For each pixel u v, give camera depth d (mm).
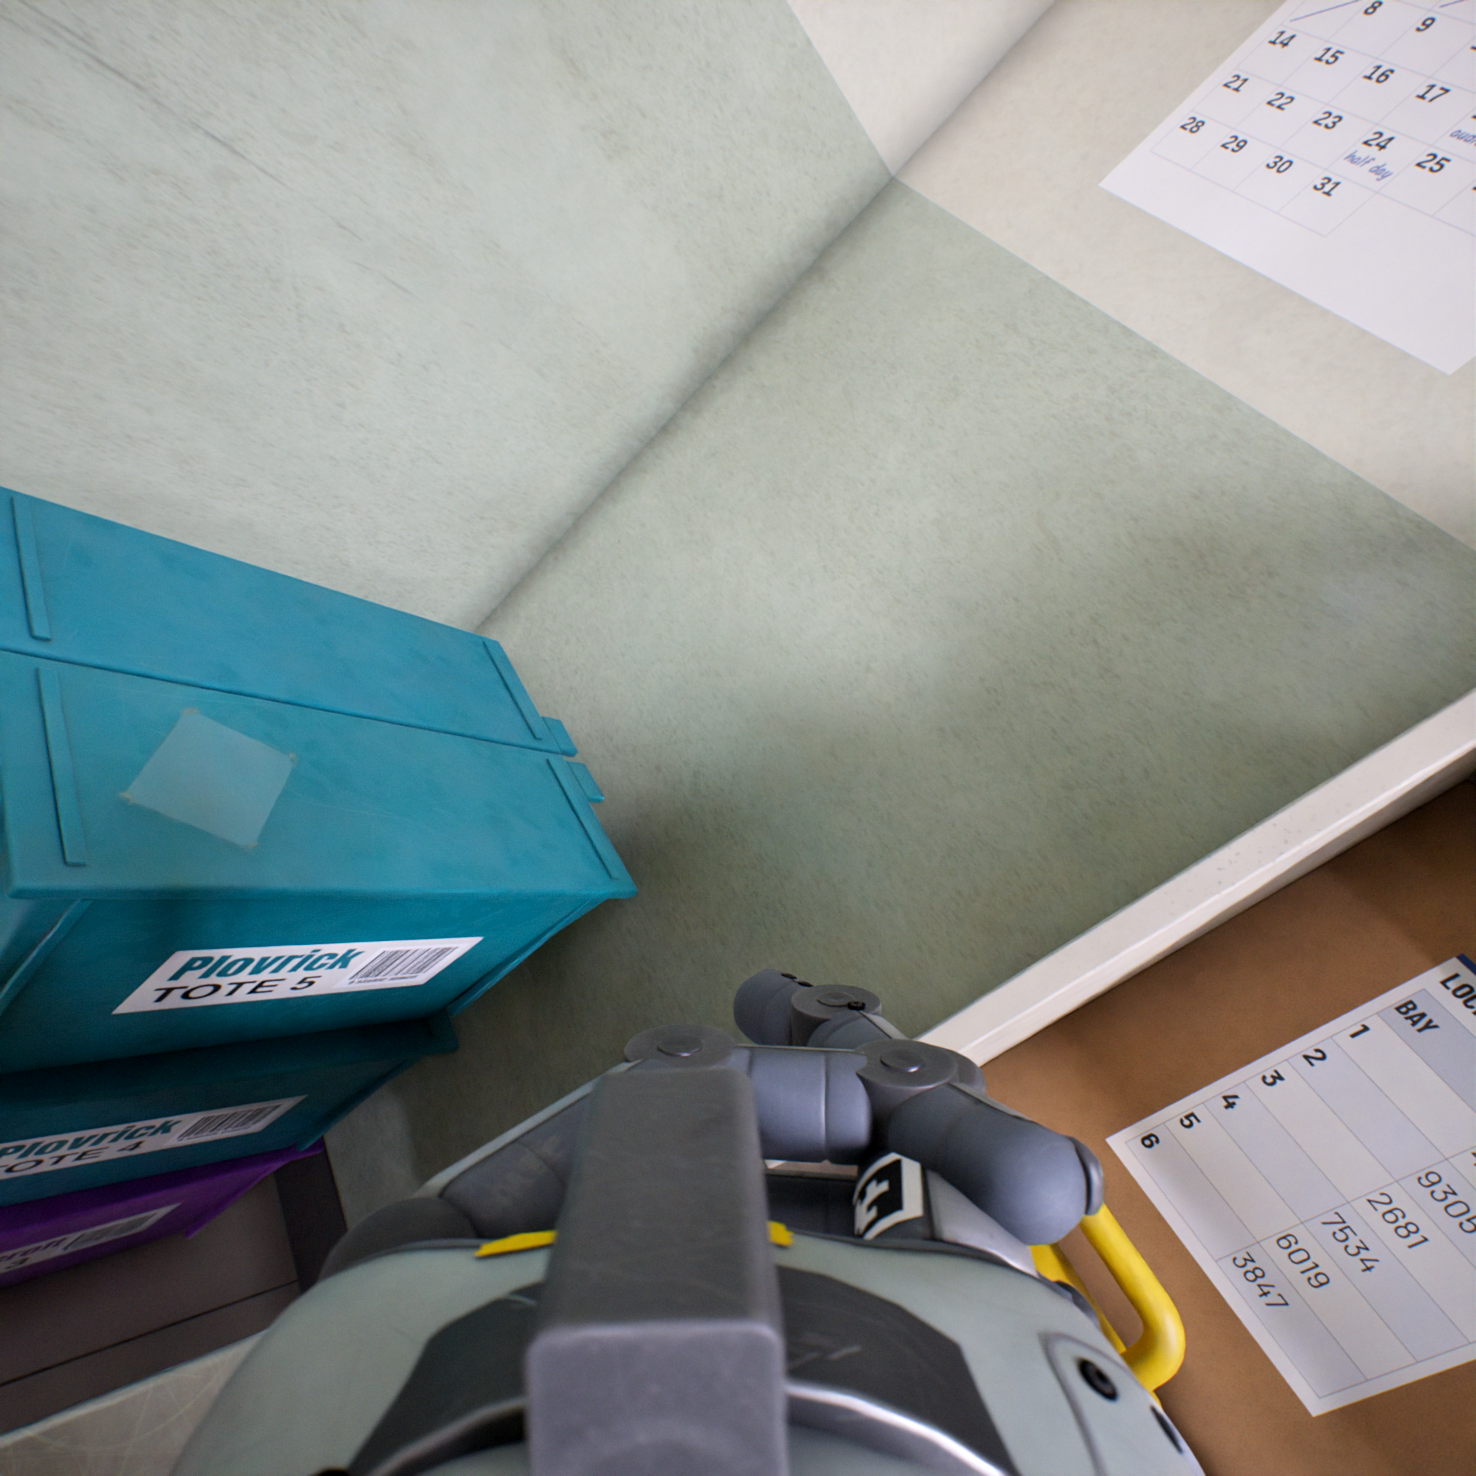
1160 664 555
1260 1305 441
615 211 672
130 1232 774
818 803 677
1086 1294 445
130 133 510
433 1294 76
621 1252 53
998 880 587
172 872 393
